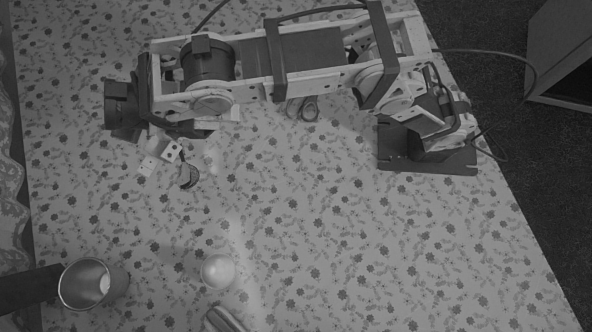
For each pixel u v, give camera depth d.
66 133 0.804
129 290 0.706
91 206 0.755
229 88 0.384
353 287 0.707
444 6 1.873
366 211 0.752
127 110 0.421
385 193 0.763
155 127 0.439
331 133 0.804
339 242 0.733
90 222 0.745
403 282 0.710
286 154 0.789
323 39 0.399
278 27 0.402
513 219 0.747
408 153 0.774
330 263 0.721
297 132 0.805
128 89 0.425
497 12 1.862
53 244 0.732
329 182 0.770
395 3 0.909
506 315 0.692
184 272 0.716
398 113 0.519
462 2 1.881
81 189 0.766
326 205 0.756
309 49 0.395
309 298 0.701
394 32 0.883
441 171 0.767
